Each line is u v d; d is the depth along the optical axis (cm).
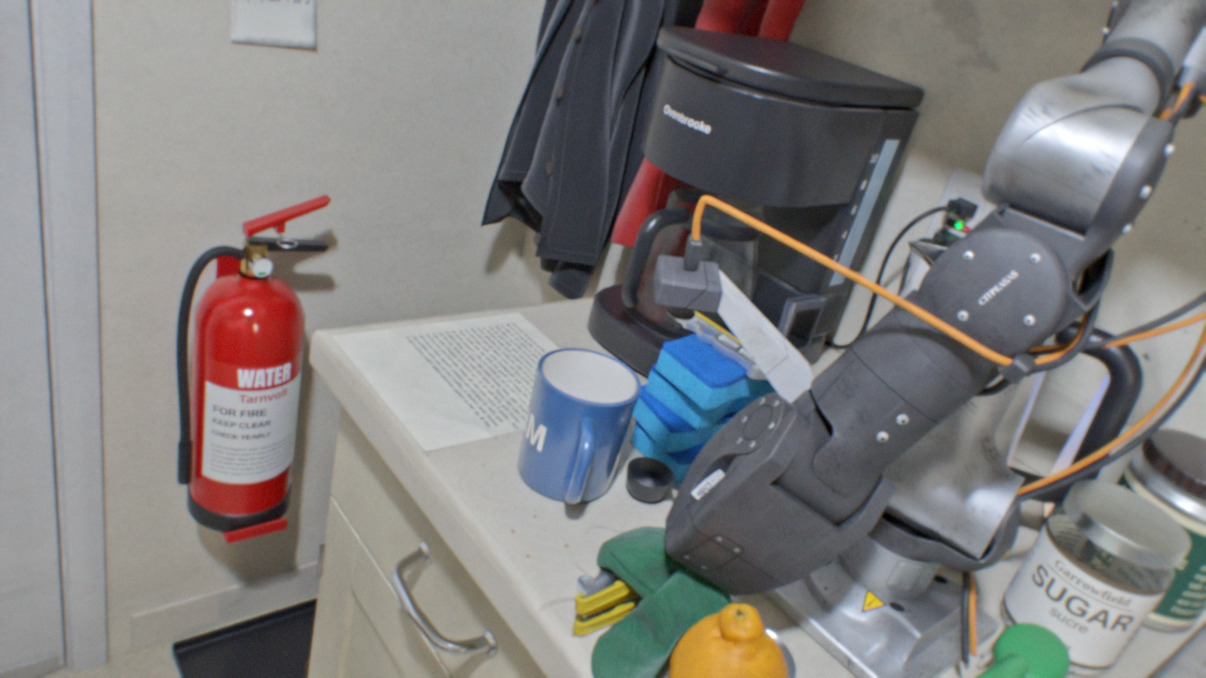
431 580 76.8
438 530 66.9
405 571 74.5
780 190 78.9
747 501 50.5
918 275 74.8
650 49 119.4
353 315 145.3
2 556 129.3
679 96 78.7
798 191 80.2
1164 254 80.7
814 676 58.2
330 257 137.3
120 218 115.5
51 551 133.7
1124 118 42.2
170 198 118.1
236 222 125.3
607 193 125.3
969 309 44.7
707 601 56.7
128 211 115.7
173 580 150.1
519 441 74.0
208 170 119.3
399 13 124.5
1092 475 71.5
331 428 154.4
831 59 90.8
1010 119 43.9
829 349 105.7
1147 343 82.7
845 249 91.3
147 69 108.7
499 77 139.6
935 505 57.5
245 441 124.4
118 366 125.3
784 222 92.8
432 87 133.4
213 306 116.8
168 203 118.3
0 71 99.9
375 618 87.5
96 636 144.5
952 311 45.2
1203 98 54.6
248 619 160.0
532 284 159.5
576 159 121.2
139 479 136.4
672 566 56.5
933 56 95.7
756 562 52.9
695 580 56.5
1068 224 44.1
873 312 102.9
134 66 107.6
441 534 66.6
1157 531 61.1
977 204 92.8
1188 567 68.2
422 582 78.3
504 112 143.5
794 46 93.4
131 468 134.6
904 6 97.6
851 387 48.6
